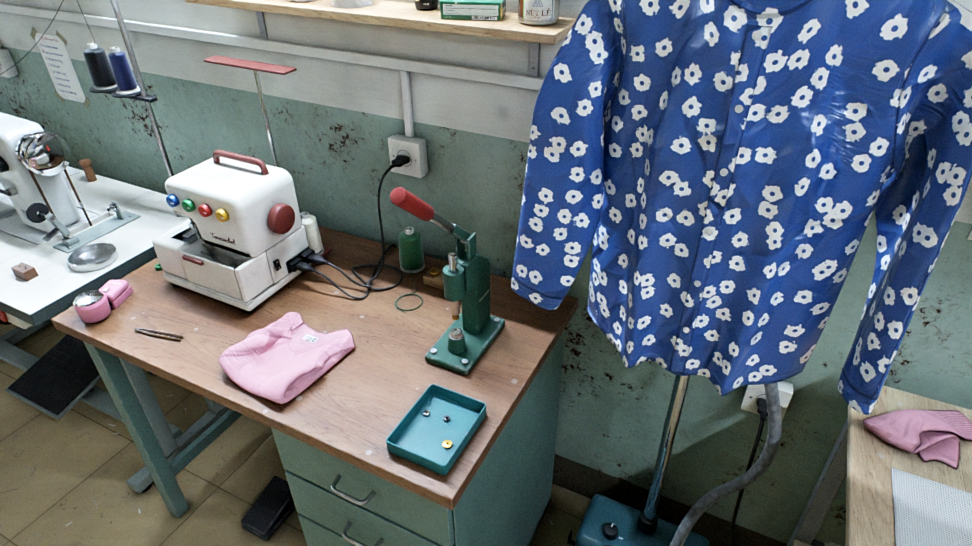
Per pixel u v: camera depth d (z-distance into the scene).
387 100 1.421
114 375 1.478
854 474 1.001
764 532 1.575
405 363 1.232
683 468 1.591
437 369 1.217
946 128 0.704
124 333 1.319
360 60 1.381
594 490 1.806
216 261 1.466
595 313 1.083
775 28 0.691
